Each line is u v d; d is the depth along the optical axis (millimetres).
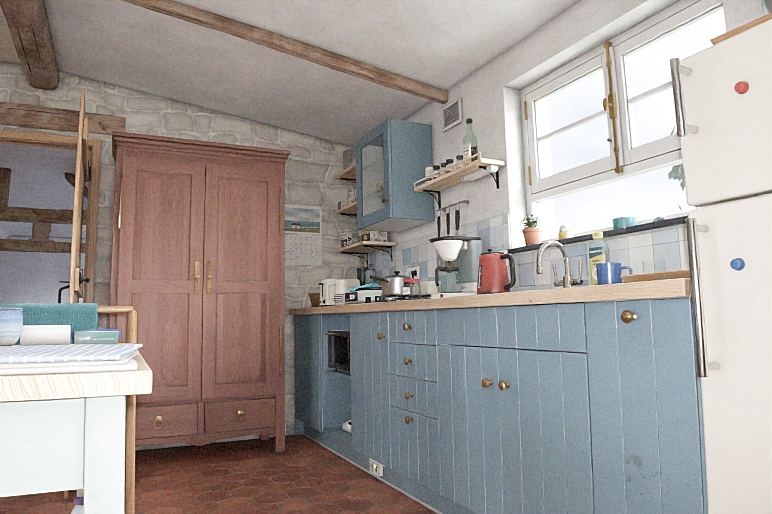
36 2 2530
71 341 1603
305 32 2816
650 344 1327
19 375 575
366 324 2848
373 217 3456
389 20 2641
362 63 3062
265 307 3459
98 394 603
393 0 2482
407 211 3303
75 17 2843
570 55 2475
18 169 5773
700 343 1117
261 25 2787
